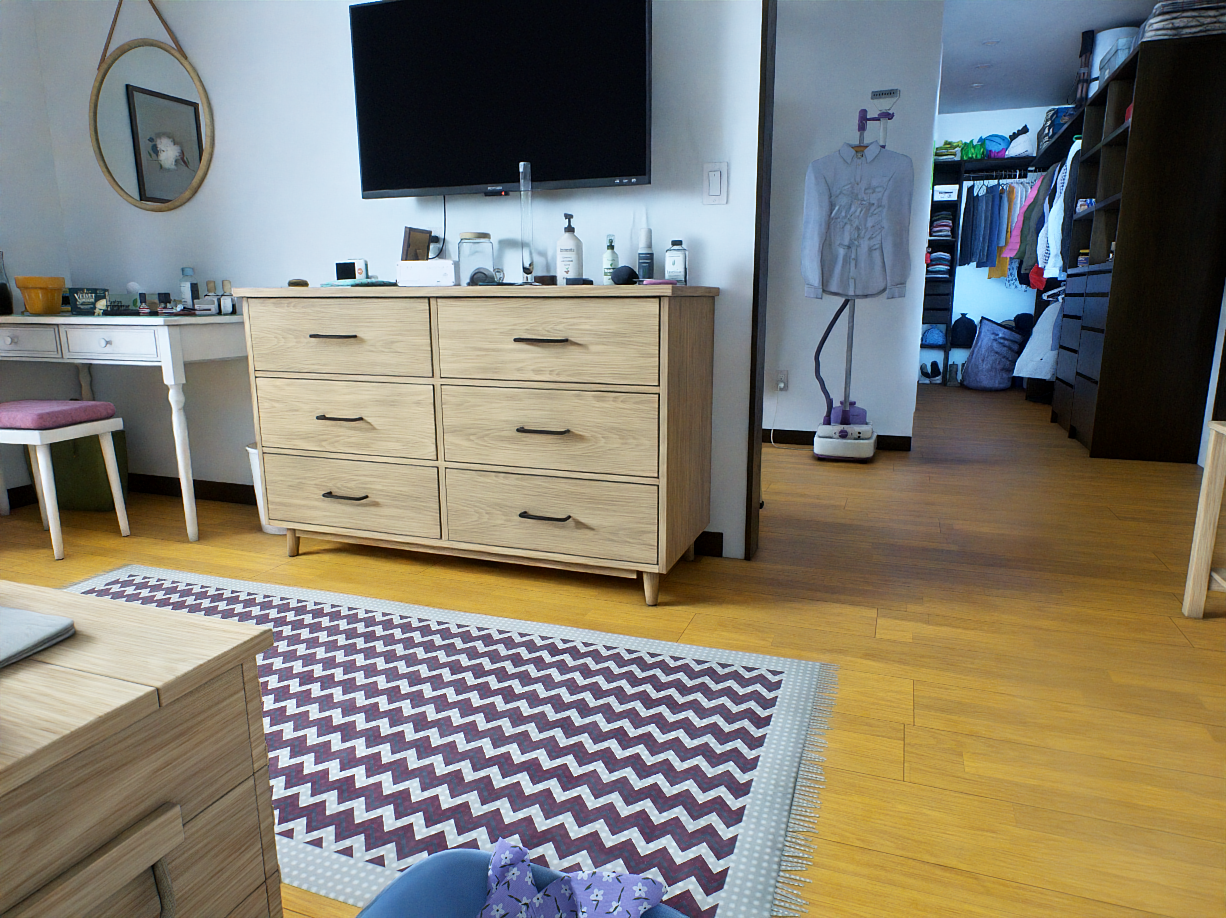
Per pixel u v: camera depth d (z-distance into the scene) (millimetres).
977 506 3025
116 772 681
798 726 1478
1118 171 4133
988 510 2968
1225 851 1147
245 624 834
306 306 2201
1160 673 1687
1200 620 1961
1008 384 6665
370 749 1406
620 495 1982
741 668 1707
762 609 2036
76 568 2355
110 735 661
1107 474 3560
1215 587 1952
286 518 2378
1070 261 4801
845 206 3625
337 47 2563
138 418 3202
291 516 2370
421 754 1389
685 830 1190
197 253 2930
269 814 857
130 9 2818
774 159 4053
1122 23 4667
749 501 2371
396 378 2148
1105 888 1076
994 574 2287
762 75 2126
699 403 2194
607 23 2119
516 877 784
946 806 1249
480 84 2277
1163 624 1938
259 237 2818
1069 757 1381
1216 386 3616
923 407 5703
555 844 1160
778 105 3996
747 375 2311
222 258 2894
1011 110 6813
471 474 2122
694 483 2203
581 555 2065
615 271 2129
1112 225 4189
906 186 3518
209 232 2891
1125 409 3835
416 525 2217
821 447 3842
